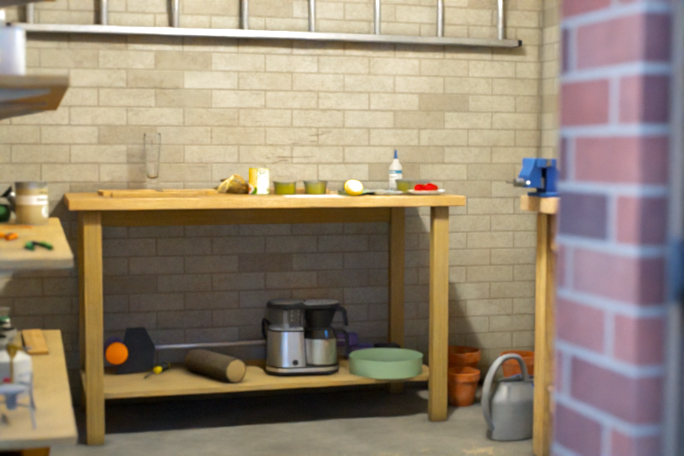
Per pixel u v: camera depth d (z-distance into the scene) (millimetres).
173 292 4383
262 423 4058
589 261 1433
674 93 1307
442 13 4556
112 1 4235
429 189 4055
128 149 4293
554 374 1535
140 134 4302
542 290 3571
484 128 4713
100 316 3712
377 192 4021
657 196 1321
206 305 4425
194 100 4353
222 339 4453
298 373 4089
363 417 4157
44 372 2923
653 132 1313
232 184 4195
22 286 4215
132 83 4279
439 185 4673
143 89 4293
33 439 2253
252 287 4473
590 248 1430
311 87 4484
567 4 1478
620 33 1346
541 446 3594
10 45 2284
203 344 4244
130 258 4325
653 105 1311
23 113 3485
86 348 3706
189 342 4415
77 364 4295
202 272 4411
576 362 1471
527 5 4730
